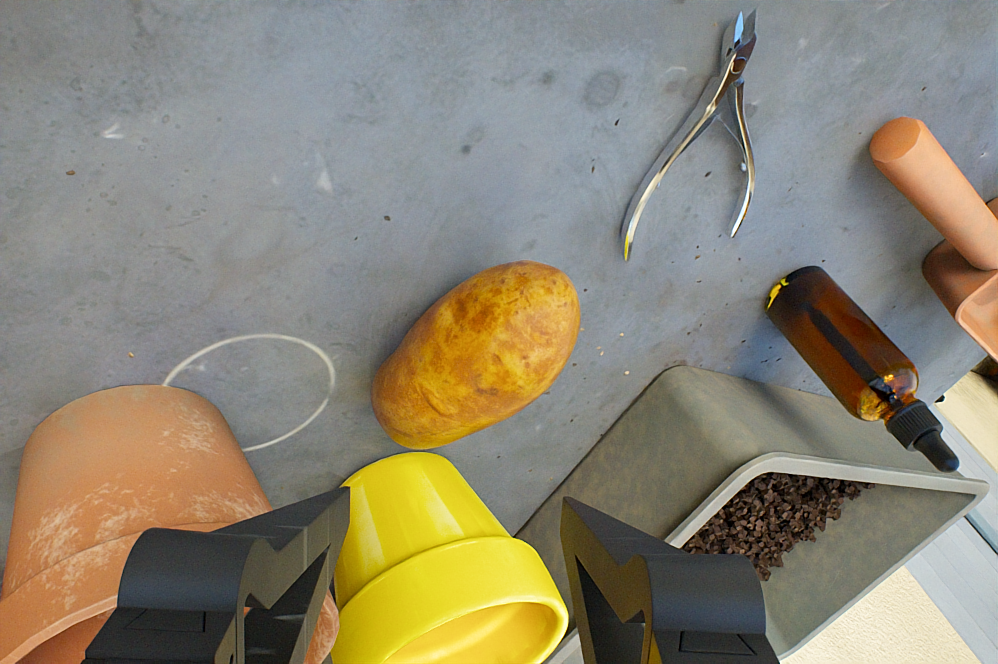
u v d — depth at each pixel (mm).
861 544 620
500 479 492
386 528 398
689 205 395
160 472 305
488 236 360
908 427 408
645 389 482
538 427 471
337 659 382
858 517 623
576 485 505
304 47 273
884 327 544
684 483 442
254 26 263
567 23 305
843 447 494
